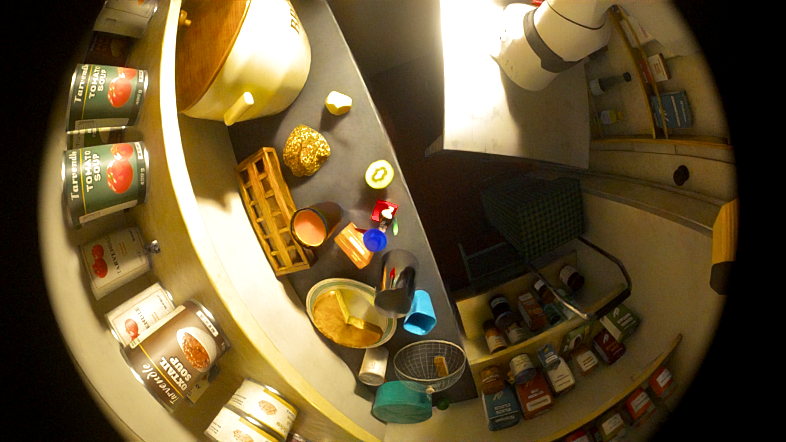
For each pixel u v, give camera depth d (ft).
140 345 0.201
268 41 0.737
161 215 0.417
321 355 1.728
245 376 0.554
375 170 1.326
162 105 0.339
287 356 1.351
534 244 2.168
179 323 0.359
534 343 1.622
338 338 1.703
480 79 1.144
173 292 0.511
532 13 0.611
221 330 0.473
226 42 0.544
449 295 4.081
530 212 2.096
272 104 1.134
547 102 1.095
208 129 1.310
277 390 0.528
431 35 2.837
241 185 1.472
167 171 0.372
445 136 1.268
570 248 2.677
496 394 1.645
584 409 0.881
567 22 0.426
